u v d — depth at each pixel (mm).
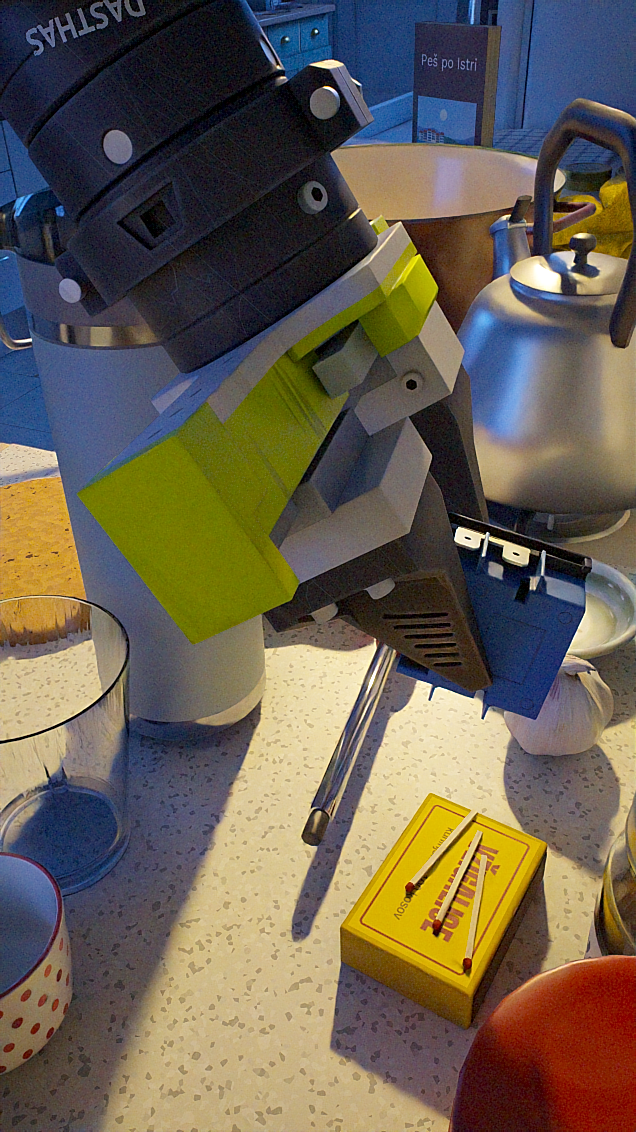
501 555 236
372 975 346
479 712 463
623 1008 226
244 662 437
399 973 336
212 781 430
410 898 351
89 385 344
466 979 324
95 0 177
